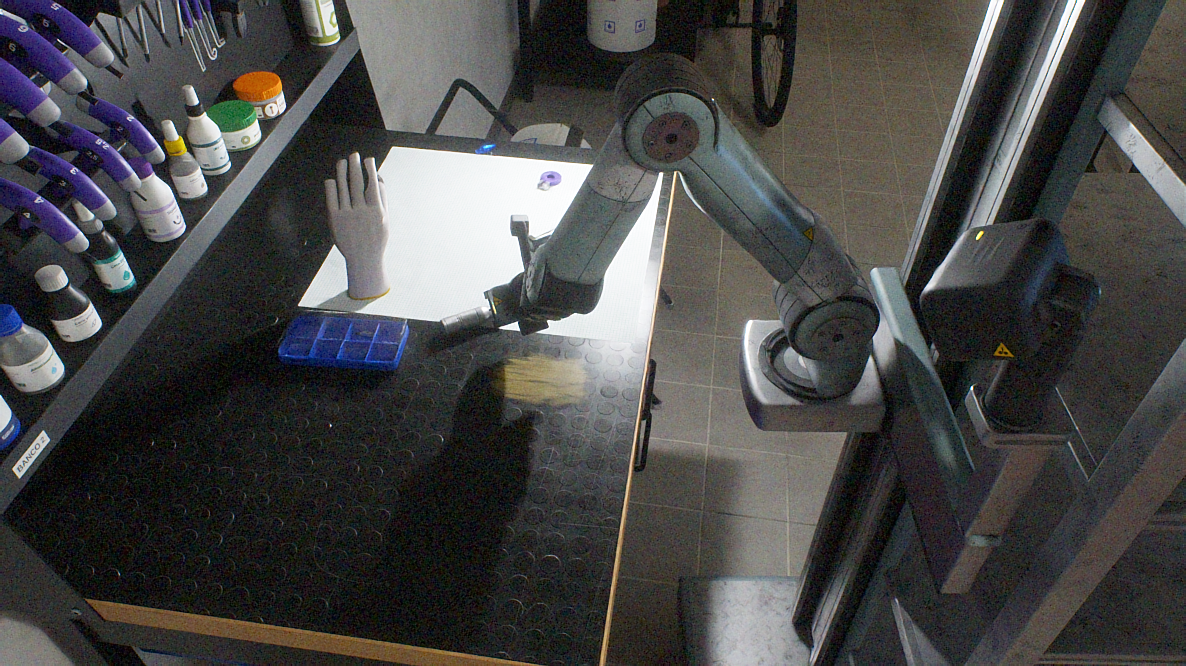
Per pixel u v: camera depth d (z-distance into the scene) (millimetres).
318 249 1428
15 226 803
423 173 1591
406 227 1473
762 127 3435
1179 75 770
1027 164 830
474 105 3012
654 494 2162
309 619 959
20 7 778
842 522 1498
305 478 1095
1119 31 725
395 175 1585
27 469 887
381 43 2118
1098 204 1073
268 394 1197
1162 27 840
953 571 901
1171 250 1008
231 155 1267
